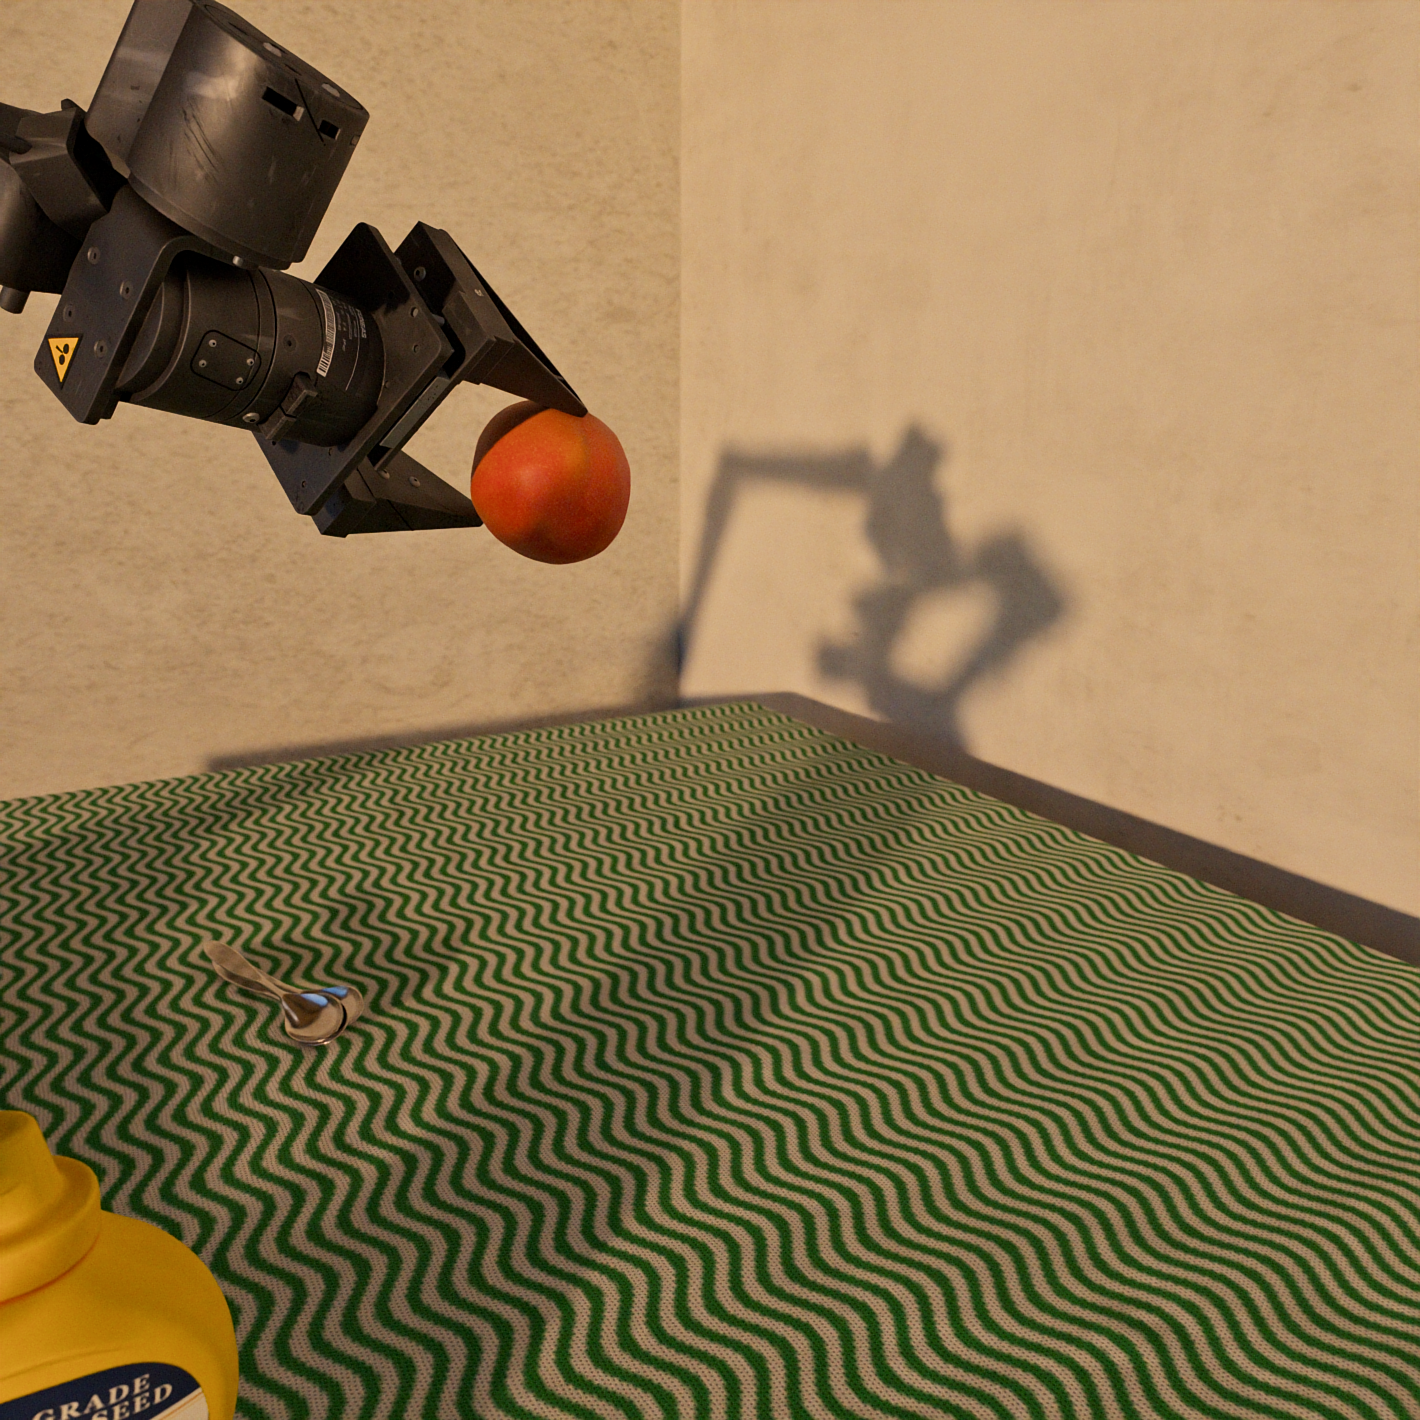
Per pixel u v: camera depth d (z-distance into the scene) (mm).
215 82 381
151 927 851
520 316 1677
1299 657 1008
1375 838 970
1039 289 1200
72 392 423
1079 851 1008
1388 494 929
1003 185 1225
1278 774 1037
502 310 543
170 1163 590
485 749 1288
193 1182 576
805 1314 496
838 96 1430
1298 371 979
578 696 1851
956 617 1360
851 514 1502
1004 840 1032
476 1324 489
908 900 906
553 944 828
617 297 1744
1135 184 1091
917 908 892
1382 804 962
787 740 1331
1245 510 1034
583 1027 719
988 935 848
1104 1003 754
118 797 1125
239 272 434
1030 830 1057
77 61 1361
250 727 1611
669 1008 742
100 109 400
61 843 1009
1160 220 1073
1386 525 933
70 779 1514
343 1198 565
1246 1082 668
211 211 395
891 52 1343
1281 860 1045
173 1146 604
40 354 432
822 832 1047
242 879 936
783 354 1586
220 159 389
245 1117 628
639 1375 464
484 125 1598
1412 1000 762
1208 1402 455
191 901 895
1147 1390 460
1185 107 1040
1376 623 949
